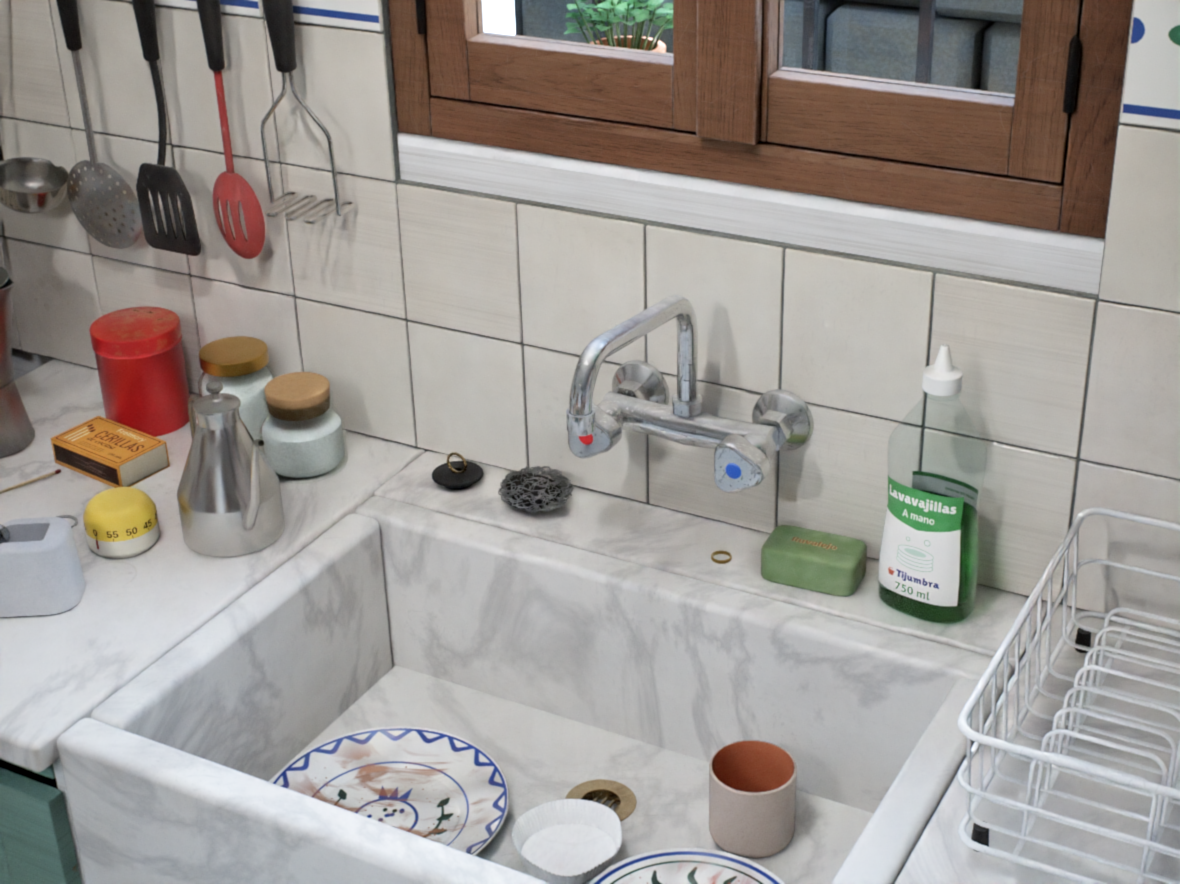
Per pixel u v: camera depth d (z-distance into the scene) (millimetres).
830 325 1629
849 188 1574
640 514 1808
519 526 1793
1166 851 1226
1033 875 1316
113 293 2079
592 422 1477
